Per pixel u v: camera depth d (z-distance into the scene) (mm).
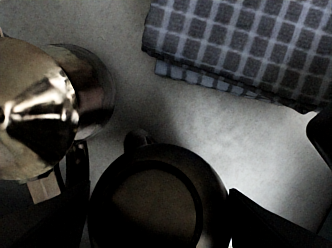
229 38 153
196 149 227
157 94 219
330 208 236
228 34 153
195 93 219
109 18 209
